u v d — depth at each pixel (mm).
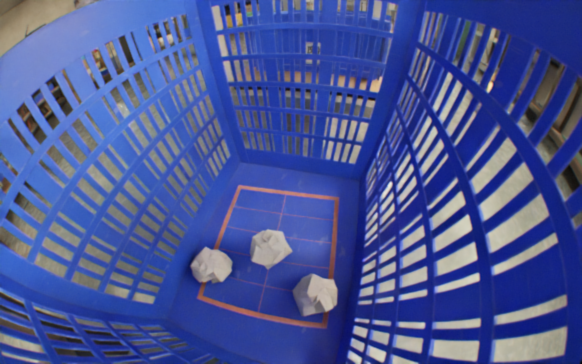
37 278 61
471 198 88
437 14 119
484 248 66
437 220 344
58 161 631
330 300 239
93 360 51
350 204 386
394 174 233
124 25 130
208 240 348
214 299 276
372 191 314
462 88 102
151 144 226
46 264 257
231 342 228
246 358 208
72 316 78
